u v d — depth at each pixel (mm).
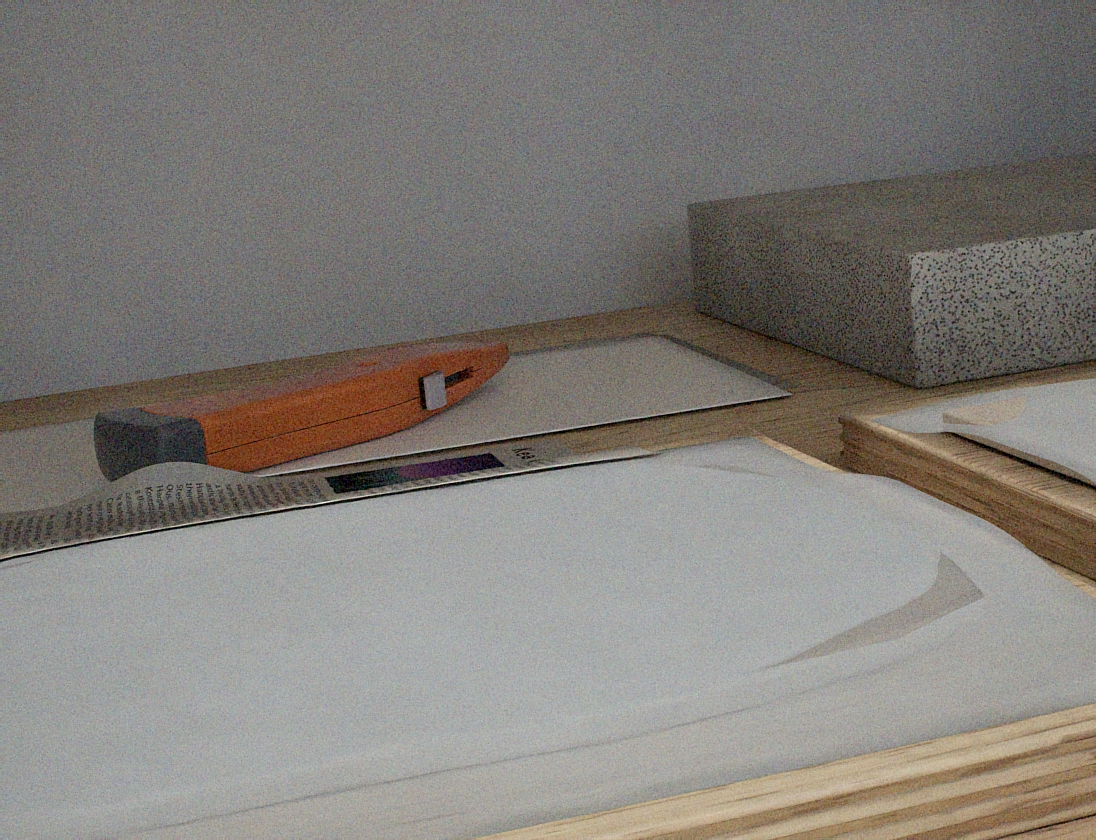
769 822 366
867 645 422
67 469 756
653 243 1038
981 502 575
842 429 711
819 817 369
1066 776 382
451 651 439
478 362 803
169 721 412
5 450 800
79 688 437
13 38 929
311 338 996
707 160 1039
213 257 975
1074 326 774
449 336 962
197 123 961
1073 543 530
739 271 905
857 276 793
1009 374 771
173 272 971
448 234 1006
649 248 1038
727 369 820
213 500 692
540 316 1028
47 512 695
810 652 418
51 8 932
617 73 1017
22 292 951
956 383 764
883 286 773
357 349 952
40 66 935
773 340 879
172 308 973
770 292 876
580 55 1010
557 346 906
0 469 767
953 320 758
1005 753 378
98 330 965
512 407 788
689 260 1046
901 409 651
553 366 859
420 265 1005
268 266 983
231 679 434
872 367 793
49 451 790
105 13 939
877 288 778
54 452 787
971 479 578
